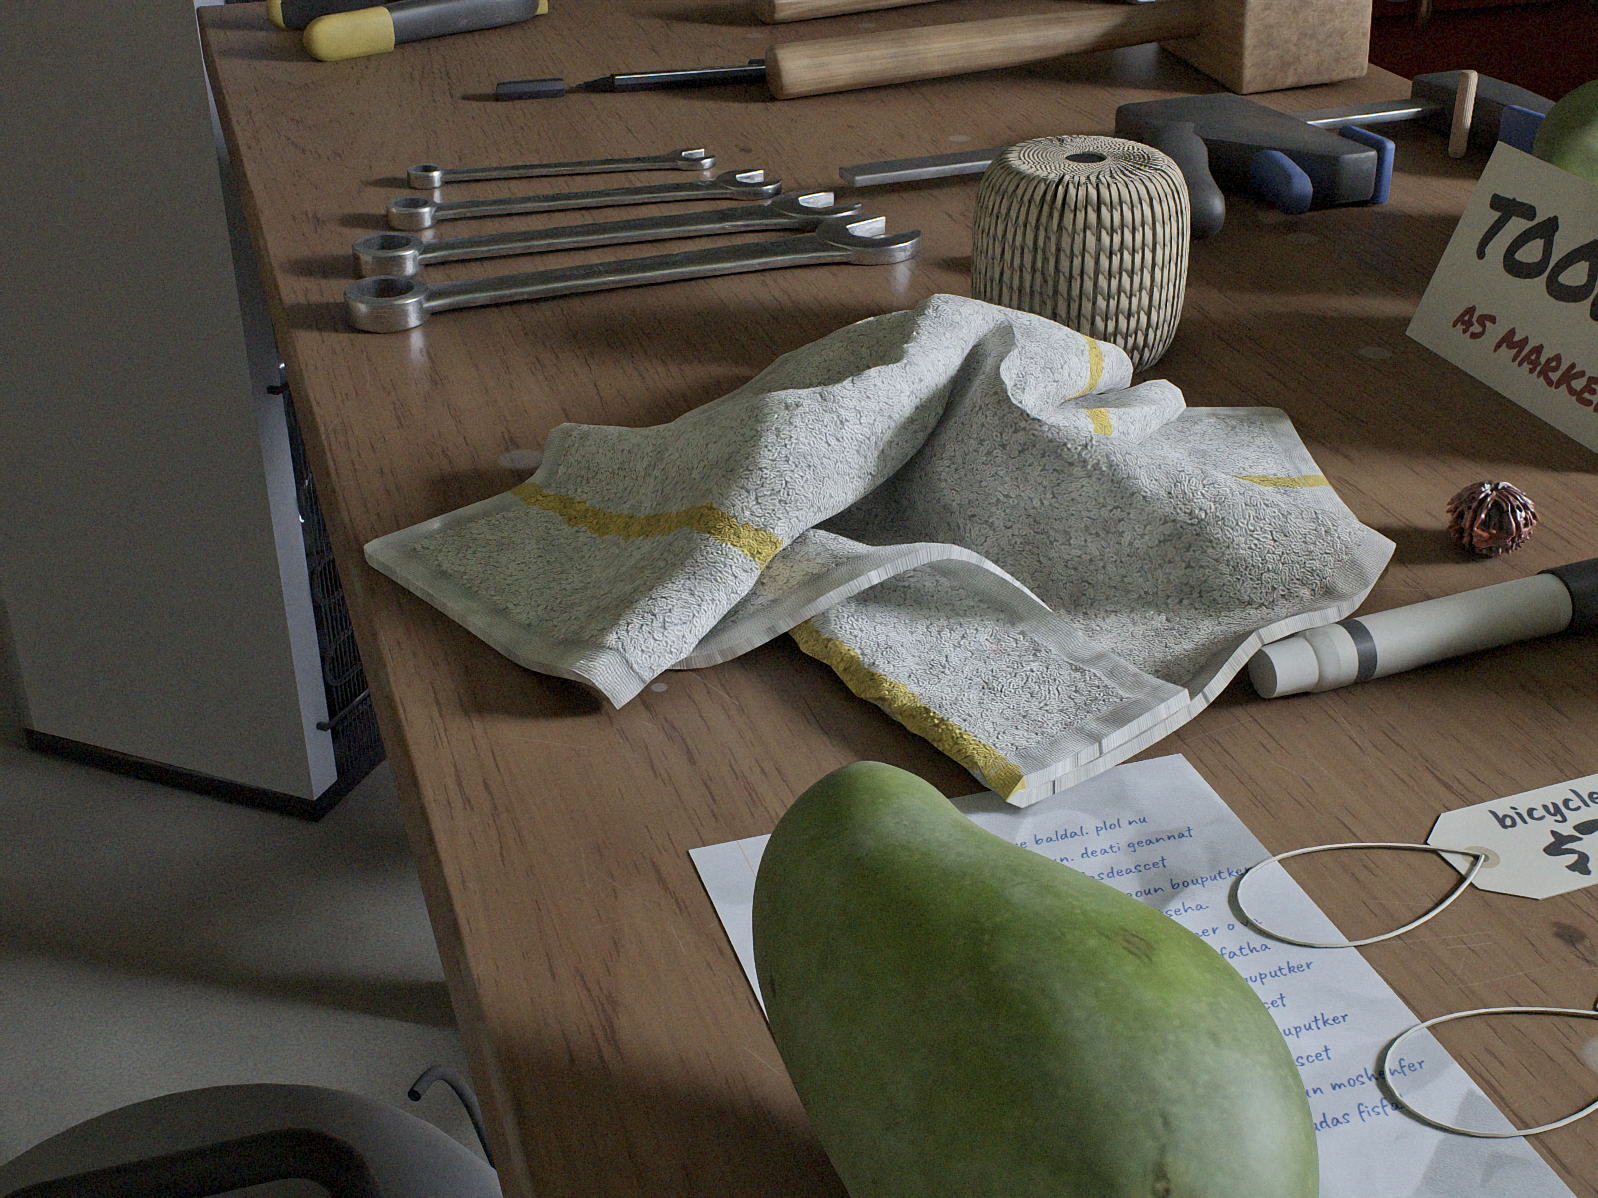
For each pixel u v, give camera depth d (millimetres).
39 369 1611
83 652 1747
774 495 530
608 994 416
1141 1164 300
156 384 1570
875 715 510
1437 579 573
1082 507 540
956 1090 314
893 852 350
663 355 723
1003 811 473
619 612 519
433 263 809
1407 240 830
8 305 1592
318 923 1618
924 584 536
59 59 1460
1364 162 854
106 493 1647
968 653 520
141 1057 1480
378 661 536
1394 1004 412
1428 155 936
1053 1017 314
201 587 1655
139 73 1439
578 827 468
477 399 688
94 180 1500
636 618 514
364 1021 1514
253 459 1568
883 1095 322
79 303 1562
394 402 686
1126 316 682
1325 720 508
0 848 1709
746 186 878
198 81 1422
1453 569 578
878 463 547
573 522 592
